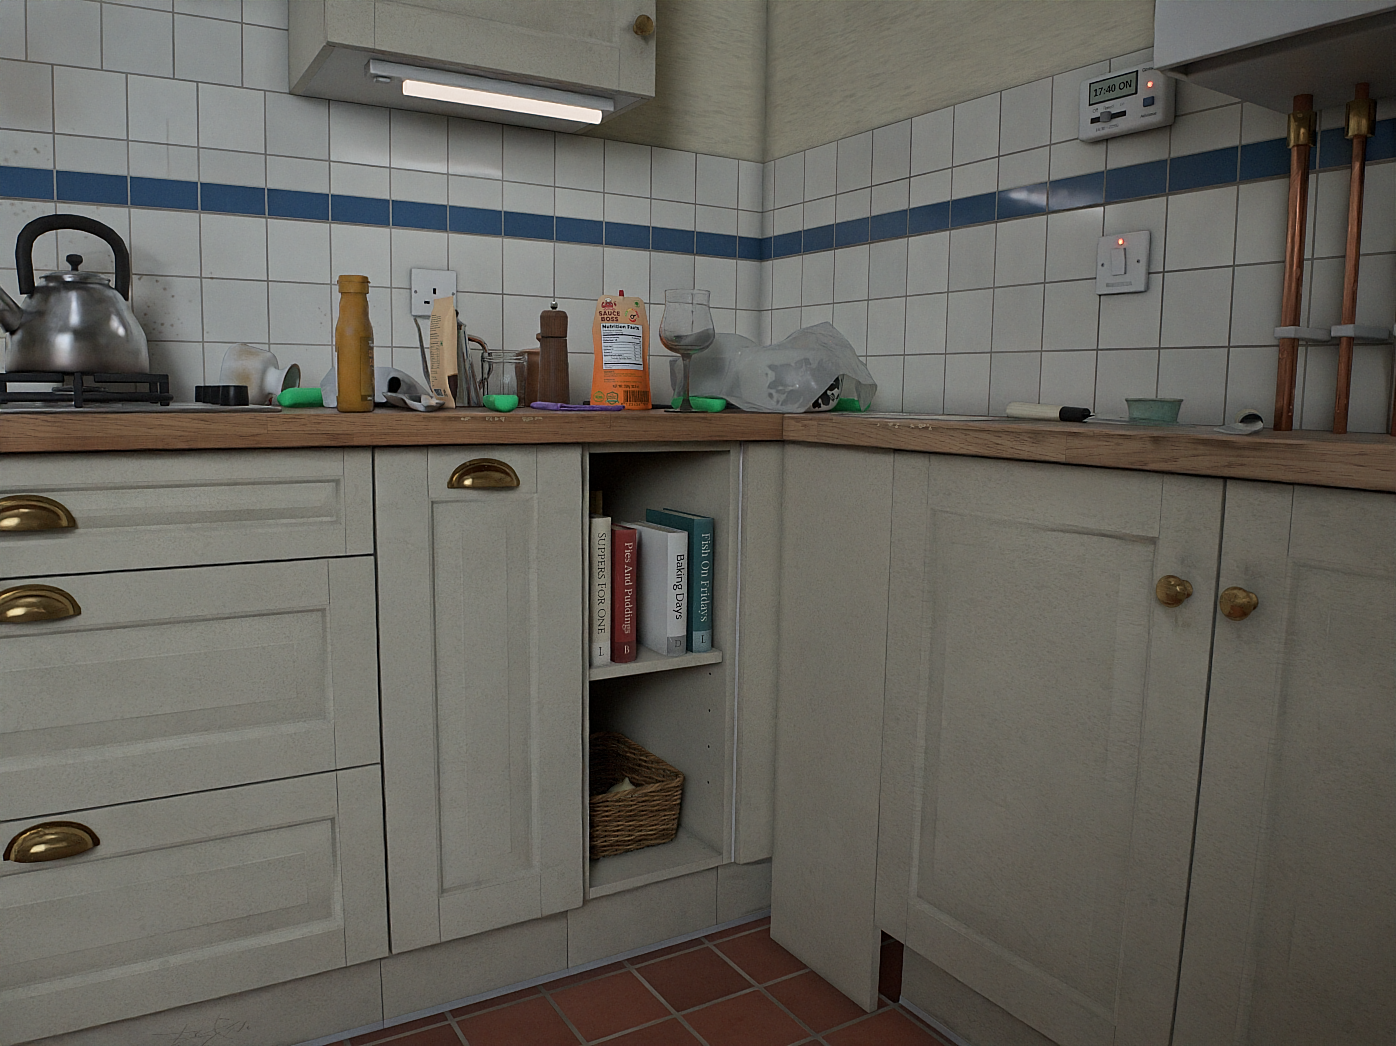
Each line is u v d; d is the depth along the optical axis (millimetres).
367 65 1563
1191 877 1074
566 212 2033
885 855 1503
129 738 1221
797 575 1657
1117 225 1501
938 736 1401
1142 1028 1133
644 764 1886
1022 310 1665
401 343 1894
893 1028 1520
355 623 1344
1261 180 1308
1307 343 1272
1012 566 1271
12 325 1398
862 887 1556
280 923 1341
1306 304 1269
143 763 1226
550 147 1999
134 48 1607
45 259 1580
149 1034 1322
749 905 1833
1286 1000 987
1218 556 1034
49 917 1188
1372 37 974
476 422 1357
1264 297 1316
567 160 2021
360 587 1342
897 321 1920
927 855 1434
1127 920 1146
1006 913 1306
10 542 1127
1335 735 938
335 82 1676
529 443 1464
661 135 2130
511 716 1480
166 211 1663
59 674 1168
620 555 1589
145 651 1216
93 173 1598
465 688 1436
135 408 1205
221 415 1193
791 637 1680
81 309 1418
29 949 1180
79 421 1115
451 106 1826
